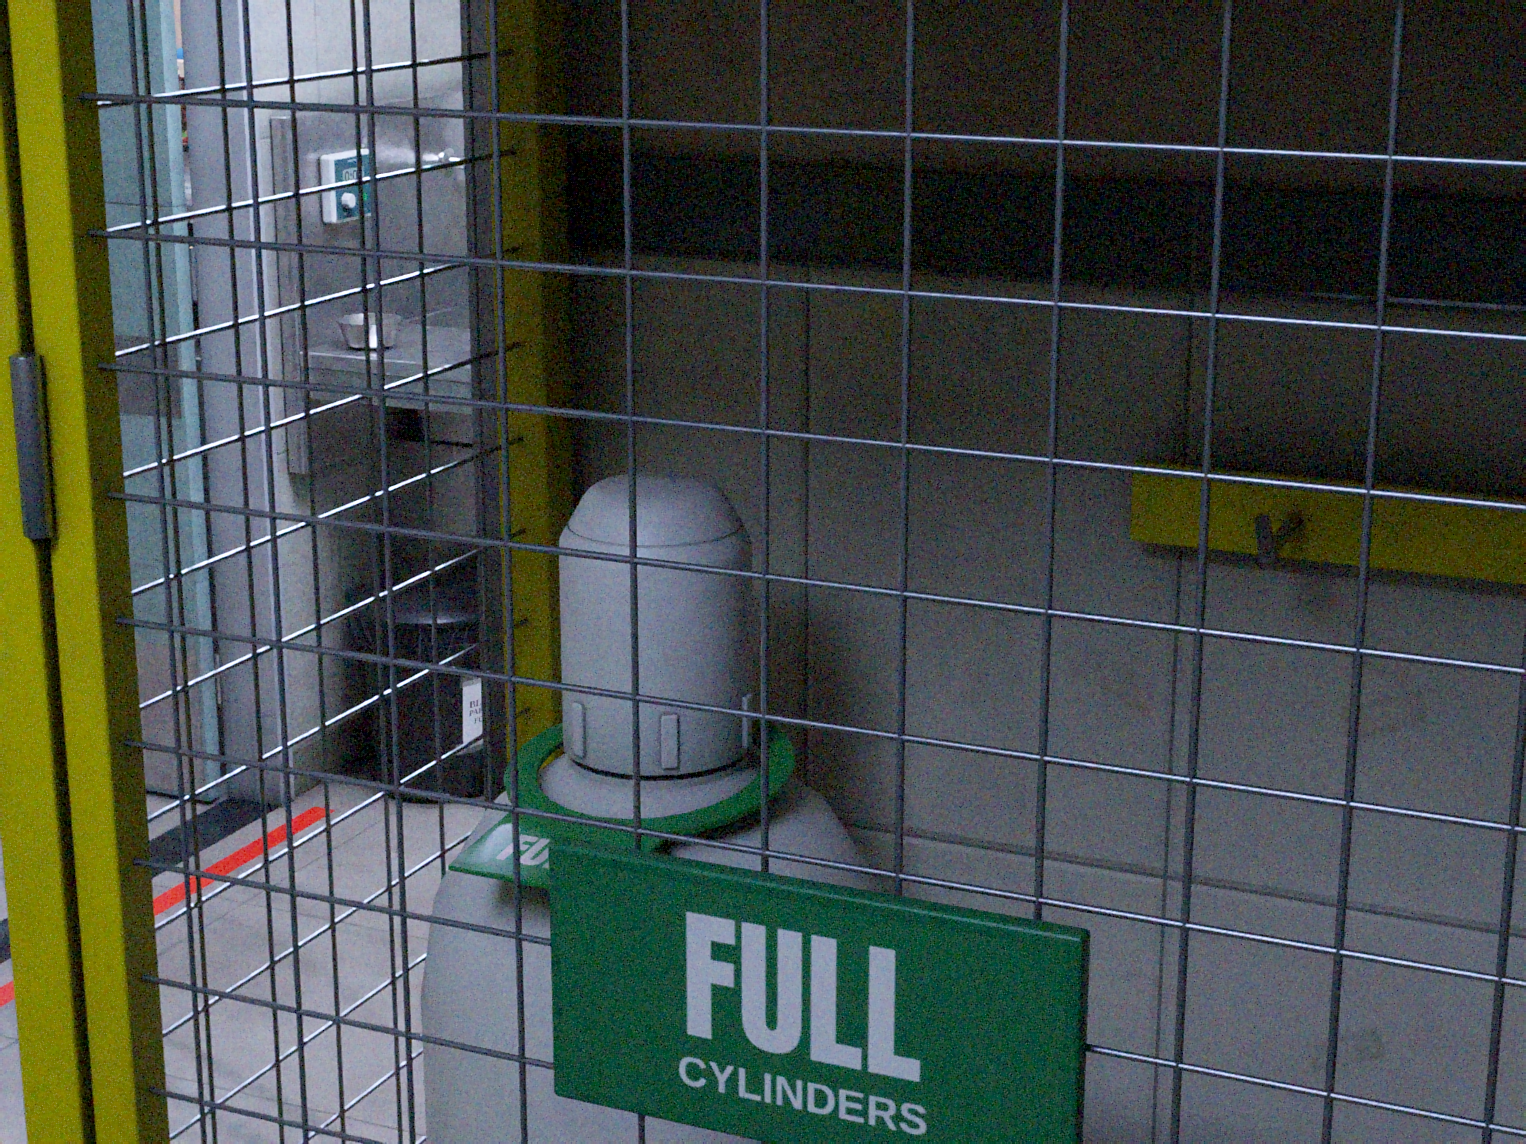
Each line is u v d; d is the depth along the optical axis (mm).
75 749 988
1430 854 1225
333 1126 3726
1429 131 1148
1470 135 1141
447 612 4875
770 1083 888
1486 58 1130
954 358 1265
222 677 4960
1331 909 1253
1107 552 1256
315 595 1171
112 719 981
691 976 890
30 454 949
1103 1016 1320
